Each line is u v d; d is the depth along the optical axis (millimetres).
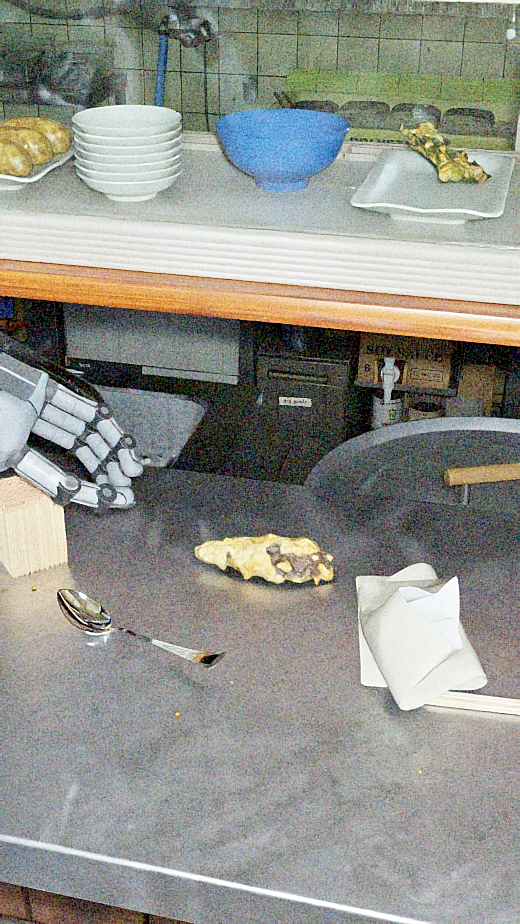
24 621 803
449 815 645
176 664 762
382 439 1473
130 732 704
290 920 603
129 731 704
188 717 716
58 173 1064
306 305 872
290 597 830
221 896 607
